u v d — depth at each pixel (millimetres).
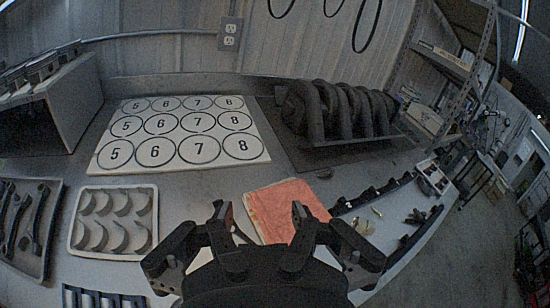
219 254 79
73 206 198
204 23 510
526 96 2026
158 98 547
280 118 617
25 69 119
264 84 708
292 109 532
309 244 90
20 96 114
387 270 239
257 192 336
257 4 525
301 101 518
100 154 307
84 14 279
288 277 67
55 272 84
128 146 355
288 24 611
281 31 621
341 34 703
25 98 128
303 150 506
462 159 2341
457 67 550
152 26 442
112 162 305
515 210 1763
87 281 118
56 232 138
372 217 365
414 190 466
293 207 161
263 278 70
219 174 383
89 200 225
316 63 768
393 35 783
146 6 388
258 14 552
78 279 109
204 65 609
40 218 126
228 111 566
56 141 273
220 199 325
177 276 69
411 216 379
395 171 526
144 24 424
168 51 522
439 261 1022
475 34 611
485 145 3168
